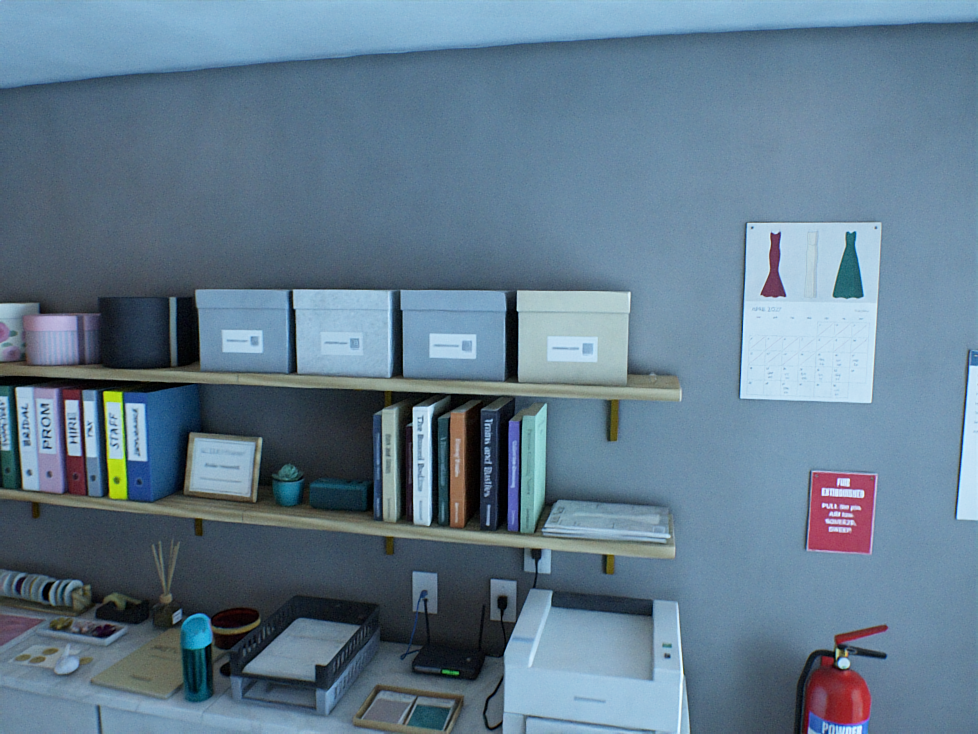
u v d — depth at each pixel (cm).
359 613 198.7
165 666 184.5
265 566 211.0
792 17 159.6
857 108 164.4
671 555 159.4
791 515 177.0
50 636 200.5
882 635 175.0
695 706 187.1
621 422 183.9
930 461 168.6
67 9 155.5
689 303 177.3
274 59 193.3
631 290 180.0
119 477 190.7
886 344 168.3
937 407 167.1
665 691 147.0
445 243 189.2
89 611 217.9
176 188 204.9
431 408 172.6
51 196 214.6
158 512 187.8
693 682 186.6
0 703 181.7
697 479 181.2
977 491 166.5
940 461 168.1
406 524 174.1
